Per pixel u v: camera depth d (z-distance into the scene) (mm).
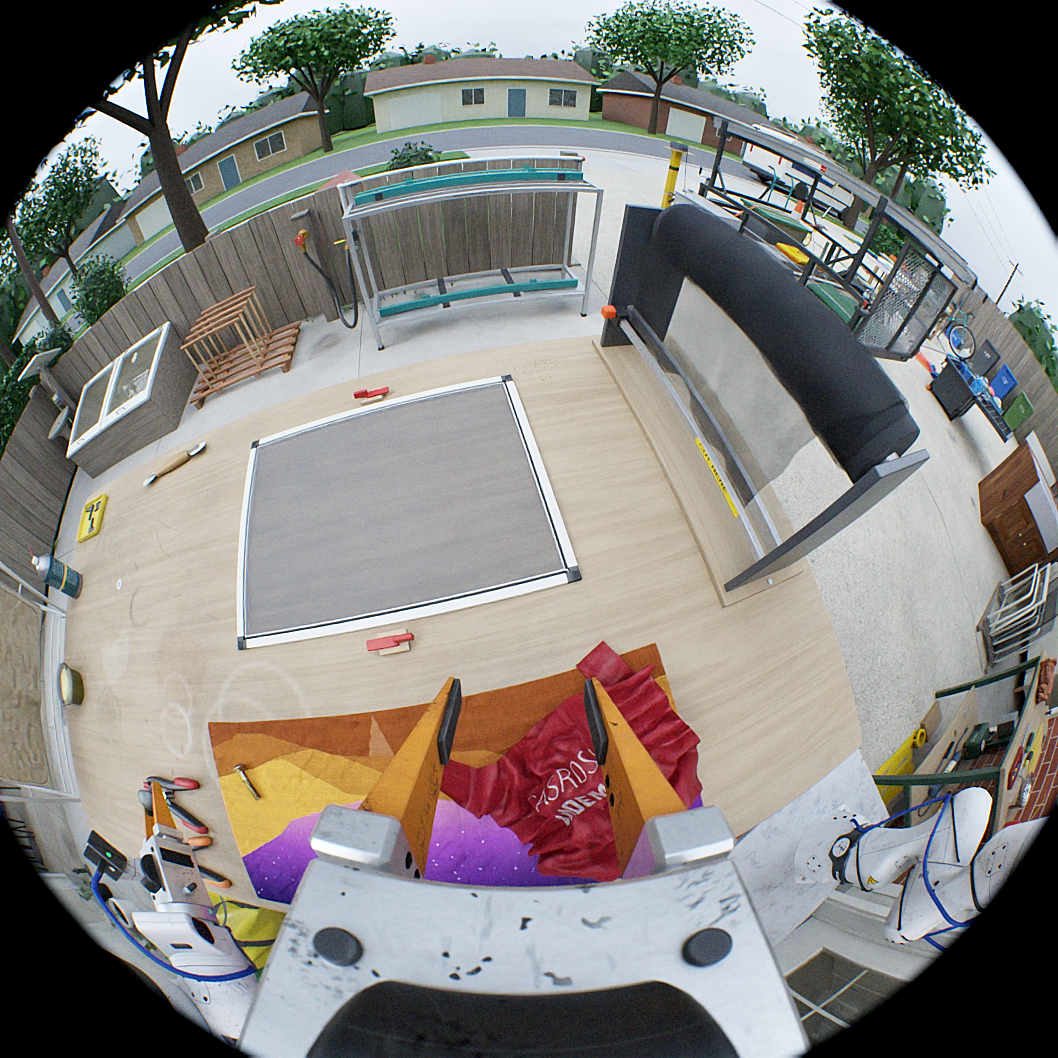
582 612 473
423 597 478
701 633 460
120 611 423
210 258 1366
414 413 614
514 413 607
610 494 550
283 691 409
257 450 570
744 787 360
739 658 443
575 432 600
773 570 454
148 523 510
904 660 1169
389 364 1892
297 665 427
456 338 1987
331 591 474
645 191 3873
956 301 3072
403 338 1997
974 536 1502
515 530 521
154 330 1518
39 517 1107
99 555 468
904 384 2238
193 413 1794
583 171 4302
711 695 422
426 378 652
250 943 404
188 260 1279
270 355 1877
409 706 414
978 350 2997
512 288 1886
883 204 762
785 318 300
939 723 930
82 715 300
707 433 494
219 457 577
